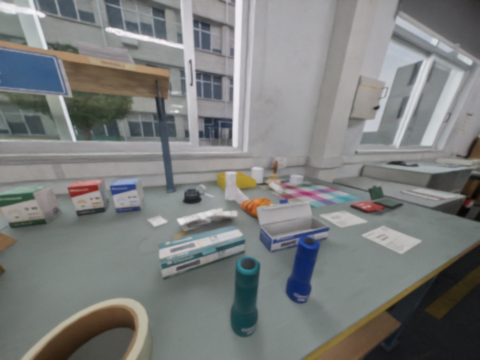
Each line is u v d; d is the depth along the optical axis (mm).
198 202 572
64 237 359
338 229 414
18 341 176
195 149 858
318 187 786
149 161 711
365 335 576
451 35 1249
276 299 228
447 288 943
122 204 476
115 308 178
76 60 320
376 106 1071
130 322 184
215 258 291
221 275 267
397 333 633
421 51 1353
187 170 790
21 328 188
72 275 261
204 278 260
